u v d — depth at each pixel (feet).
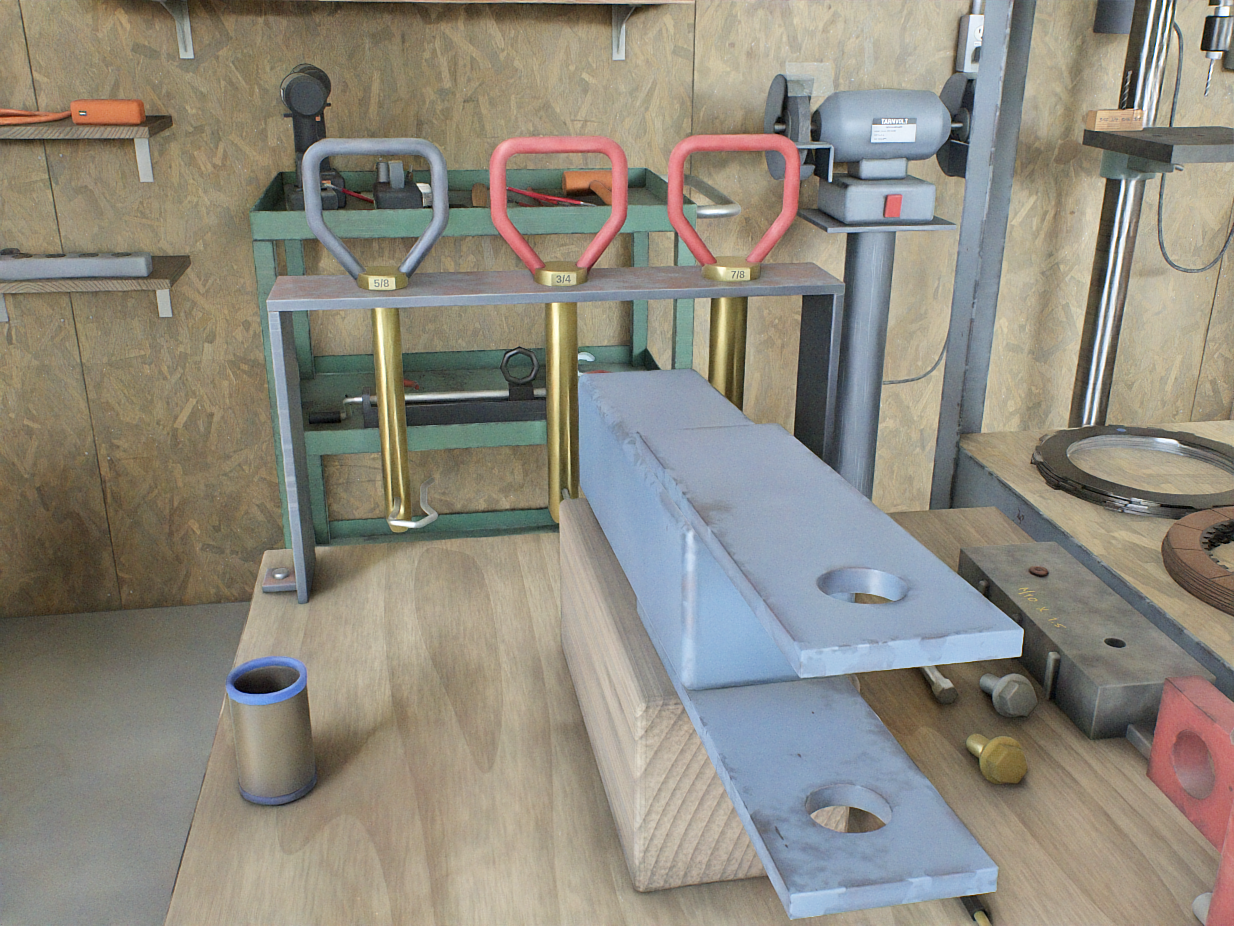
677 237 6.476
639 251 7.888
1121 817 1.715
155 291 7.683
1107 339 8.135
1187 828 1.695
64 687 7.500
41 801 6.446
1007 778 1.754
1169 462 3.038
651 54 7.643
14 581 8.234
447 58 7.455
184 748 6.899
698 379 1.964
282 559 2.476
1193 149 6.639
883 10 7.778
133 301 7.684
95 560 8.272
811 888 1.054
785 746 1.277
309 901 1.543
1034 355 8.863
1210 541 2.526
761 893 1.562
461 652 2.129
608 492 1.785
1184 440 3.072
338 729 1.903
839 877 1.069
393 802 1.732
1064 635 2.005
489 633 2.193
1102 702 1.869
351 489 8.383
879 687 2.031
